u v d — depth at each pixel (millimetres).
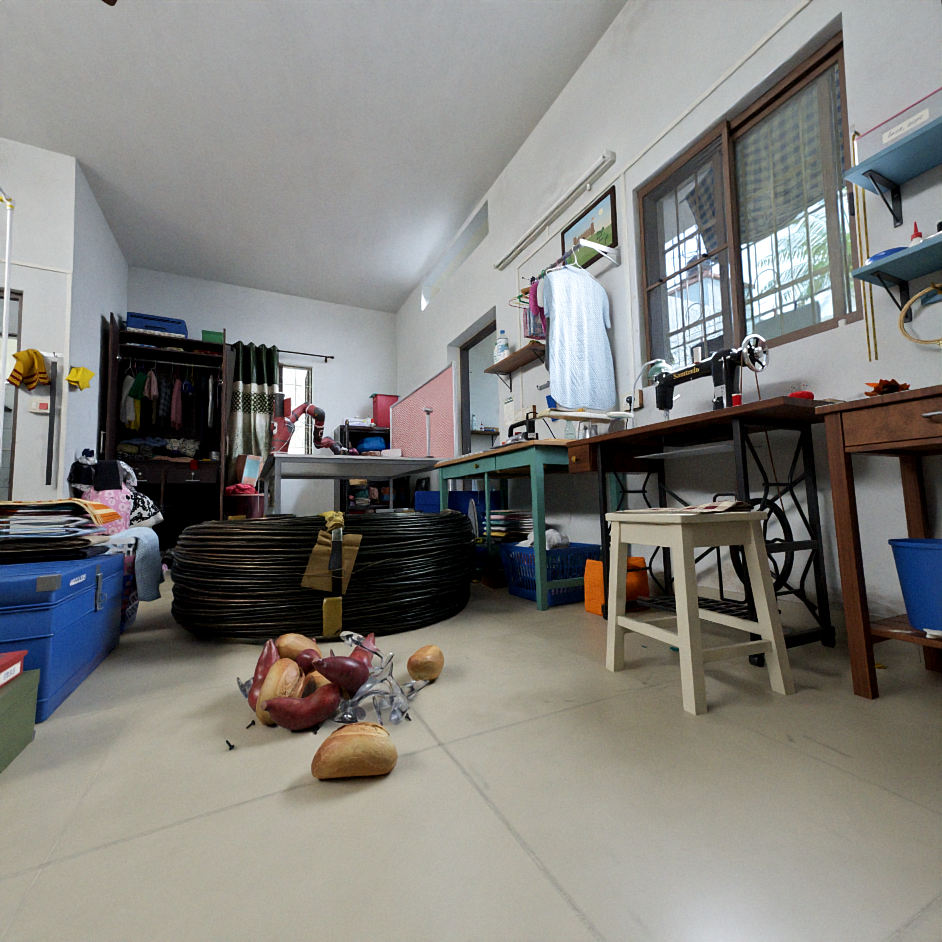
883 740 927
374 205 3944
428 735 967
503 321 3535
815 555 1513
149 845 686
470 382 5858
